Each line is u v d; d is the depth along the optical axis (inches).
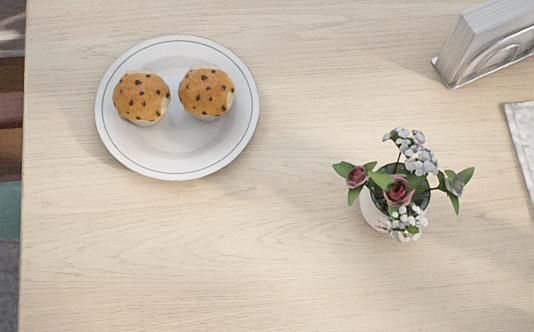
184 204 35.56
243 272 34.33
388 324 33.62
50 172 35.95
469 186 36.52
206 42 38.30
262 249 34.81
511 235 35.58
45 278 33.85
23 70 71.21
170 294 33.78
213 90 34.63
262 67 38.79
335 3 40.60
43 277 33.87
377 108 38.08
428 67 39.19
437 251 35.11
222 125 37.01
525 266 34.98
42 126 36.92
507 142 37.58
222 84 34.86
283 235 35.13
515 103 38.33
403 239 31.21
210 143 36.47
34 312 33.21
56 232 34.75
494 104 38.44
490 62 38.66
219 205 35.61
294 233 35.19
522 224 35.83
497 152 37.33
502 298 34.31
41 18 39.47
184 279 34.09
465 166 36.95
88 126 37.02
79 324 33.08
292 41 39.51
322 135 37.33
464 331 33.63
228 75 37.72
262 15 40.10
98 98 36.73
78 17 39.59
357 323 33.58
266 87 38.32
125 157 35.54
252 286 34.08
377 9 40.55
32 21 39.37
